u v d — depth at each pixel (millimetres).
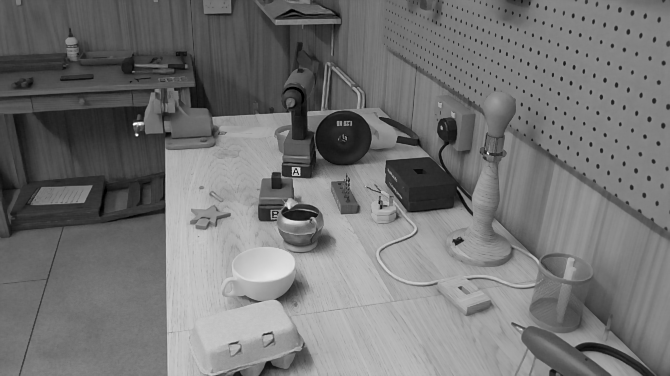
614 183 849
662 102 748
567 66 931
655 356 830
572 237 999
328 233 1166
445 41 1351
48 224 2908
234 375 804
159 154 3437
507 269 1066
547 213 1065
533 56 1019
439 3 1363
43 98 2601
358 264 1068
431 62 1437
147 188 3359
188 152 1523
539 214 1090
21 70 2809
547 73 984
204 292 976
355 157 1469
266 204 1186
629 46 795
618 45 815
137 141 3370
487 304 953
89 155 3330
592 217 943
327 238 1149
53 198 3018
